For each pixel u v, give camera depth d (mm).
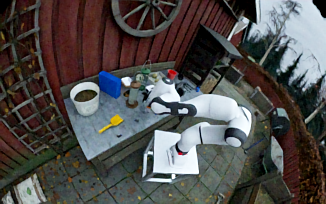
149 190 1289
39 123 682
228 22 1508
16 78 316
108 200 1054
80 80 786
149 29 871
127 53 943
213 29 1461
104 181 1183
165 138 1061
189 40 1353
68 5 298
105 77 823
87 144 640
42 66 439
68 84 722
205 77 1538
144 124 875
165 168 883
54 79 598
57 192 835
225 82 4377
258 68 5655
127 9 602
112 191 1141
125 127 808
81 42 586
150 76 1291
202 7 940
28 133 565
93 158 672
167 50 1260
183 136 690
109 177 1237
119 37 774
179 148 870
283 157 1725
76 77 746
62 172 1022
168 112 570
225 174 1728
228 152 2063
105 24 596
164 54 1285
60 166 1053
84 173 1145
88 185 1076
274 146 1951
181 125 2124
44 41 355
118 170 1332
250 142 2488
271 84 5429
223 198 1401
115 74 1005
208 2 915
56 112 789
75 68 686
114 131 761
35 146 698
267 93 5934
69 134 1049
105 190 1116
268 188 1089
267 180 1077
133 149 1315
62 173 1014
